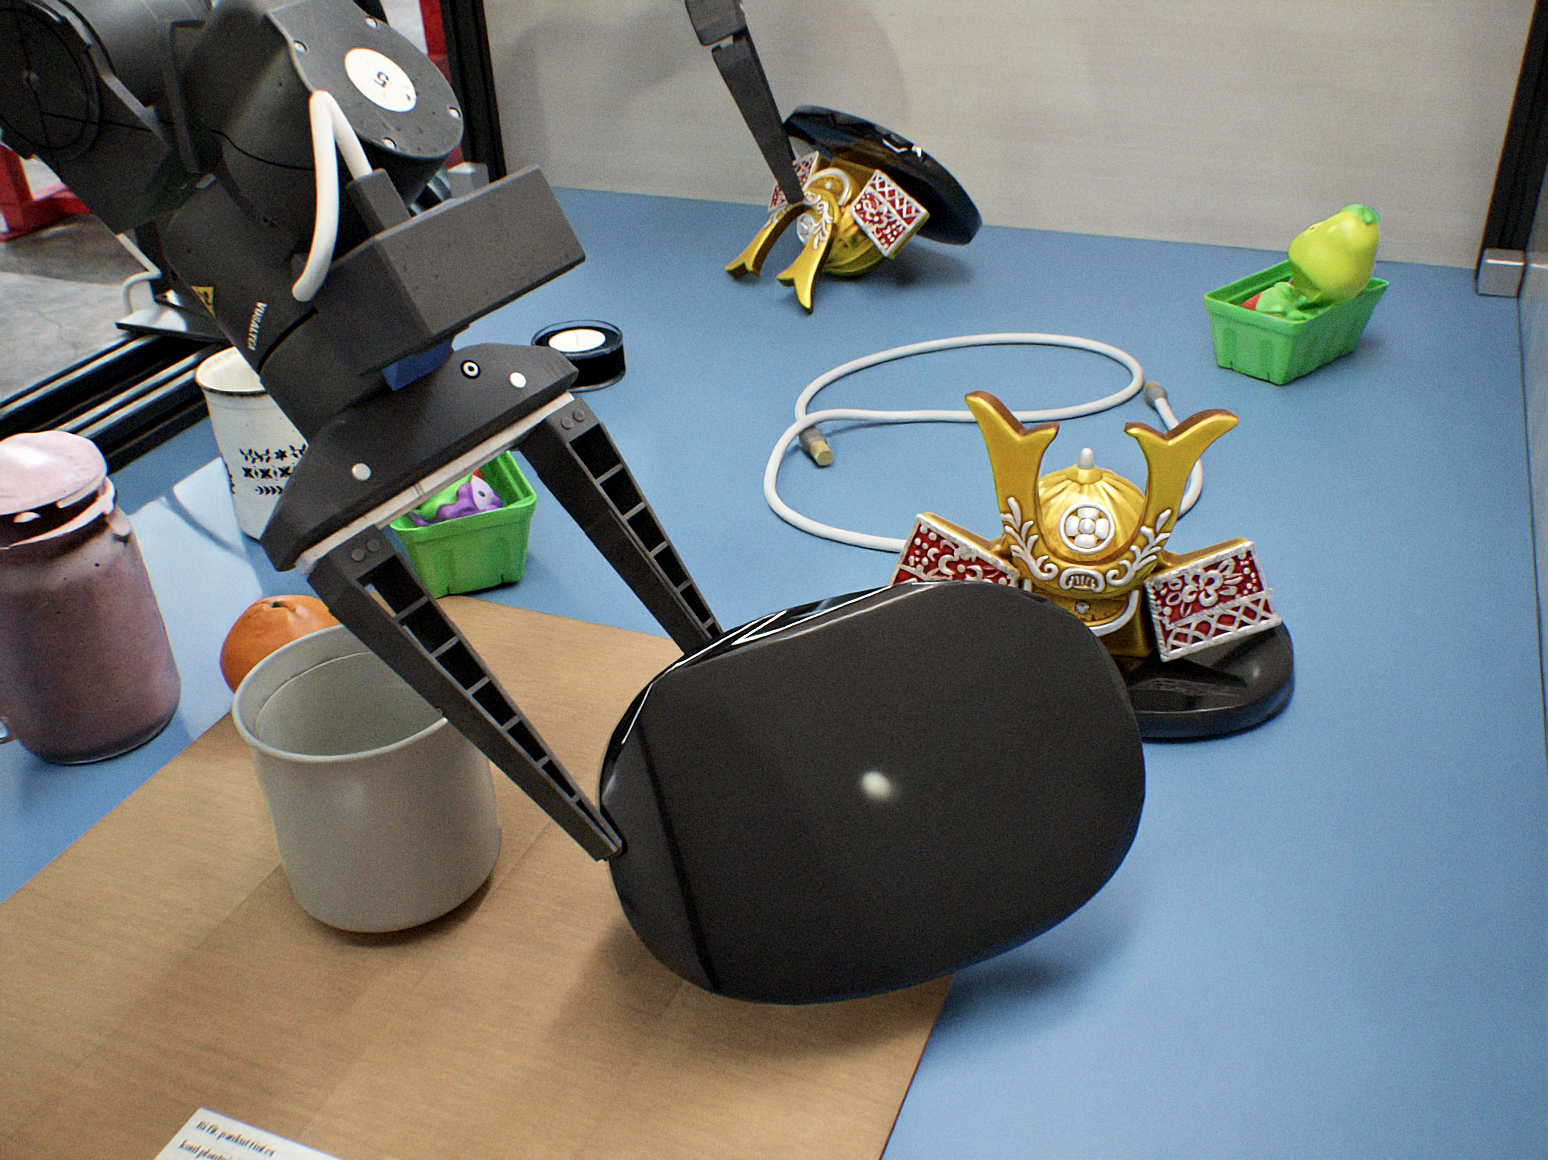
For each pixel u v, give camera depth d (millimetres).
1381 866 572
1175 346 1020
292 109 421
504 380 496
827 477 870
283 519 442
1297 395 944
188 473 906
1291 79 1110
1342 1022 507
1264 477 850
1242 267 1149
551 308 1128
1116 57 1151
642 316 1107
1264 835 589
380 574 469
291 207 440
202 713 688
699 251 1230
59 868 593
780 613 500
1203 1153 464
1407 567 760
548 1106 484
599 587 772
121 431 910
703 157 1332
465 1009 521
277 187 436
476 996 526
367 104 429
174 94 439
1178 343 1024
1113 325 1057
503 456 808
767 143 1086
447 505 740
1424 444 878
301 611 665
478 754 543
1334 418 913
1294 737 643
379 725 589
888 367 1007
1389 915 549
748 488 862
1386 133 1104
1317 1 1077
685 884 476
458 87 1359
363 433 460
